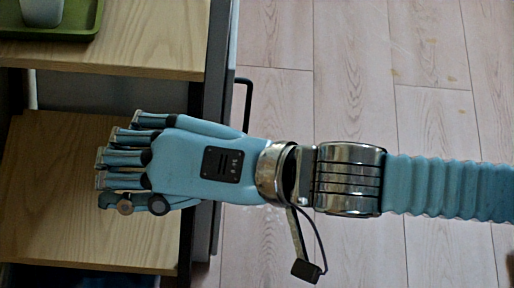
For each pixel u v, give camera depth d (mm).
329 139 2834
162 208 1219
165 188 1200
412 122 2897
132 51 1648
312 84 2959
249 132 2827
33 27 1653
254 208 2667
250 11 3131
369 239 2633
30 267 2461
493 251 2638
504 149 2861
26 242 1951
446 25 3162
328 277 2551
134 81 2174
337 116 2889
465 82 3013
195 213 2328
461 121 2914
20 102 2127
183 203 1210
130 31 1676
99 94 2199
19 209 1998
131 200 1223
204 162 1195
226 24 2074
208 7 1727
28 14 1636
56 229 1976
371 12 3171
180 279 1954
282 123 2857
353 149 1132
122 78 2169
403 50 3077
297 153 1170
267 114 2874
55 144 2107
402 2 3212
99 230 1983
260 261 2565
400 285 2551
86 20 1680
